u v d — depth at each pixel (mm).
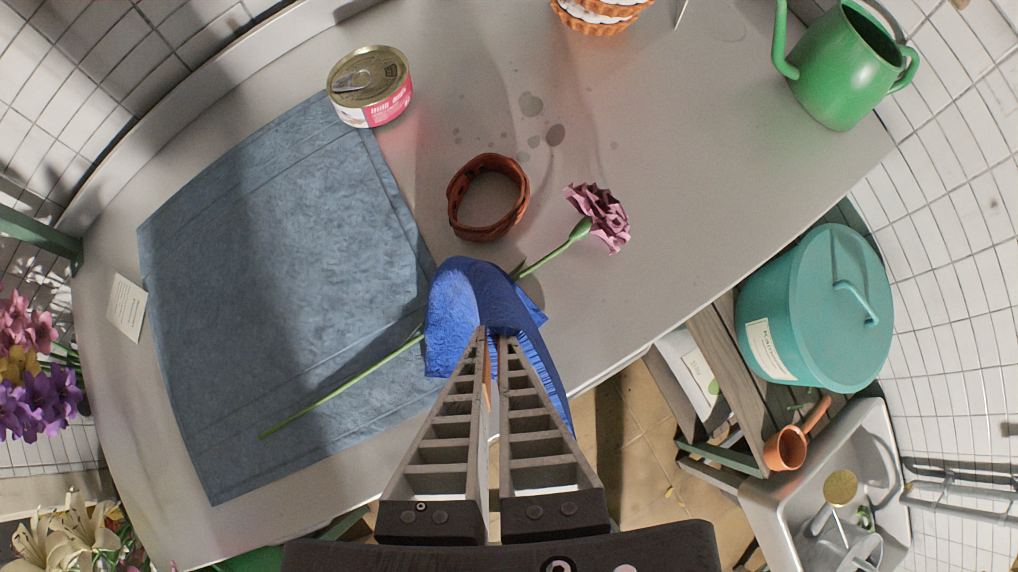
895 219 463
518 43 397
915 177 386
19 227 223
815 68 334
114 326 341
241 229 357
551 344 339
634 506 1102
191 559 291
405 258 350
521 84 386
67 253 334
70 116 243
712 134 377
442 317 325
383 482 318
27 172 225
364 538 1053
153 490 305
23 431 195
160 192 372
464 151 372
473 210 361
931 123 309
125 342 337
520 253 353
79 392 335
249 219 359
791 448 636
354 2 393
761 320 593
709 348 694
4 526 560
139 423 320
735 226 358
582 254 353
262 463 316
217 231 357
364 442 324
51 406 256
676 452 1131
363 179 364
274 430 320
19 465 311
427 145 373
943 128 291
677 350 973
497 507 1107
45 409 245
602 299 346
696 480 1113
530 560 84
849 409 666
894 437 605
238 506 308
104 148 331
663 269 350
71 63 193
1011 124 167
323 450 319
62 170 285
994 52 145
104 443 312
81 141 286
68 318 481
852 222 569
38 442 403
